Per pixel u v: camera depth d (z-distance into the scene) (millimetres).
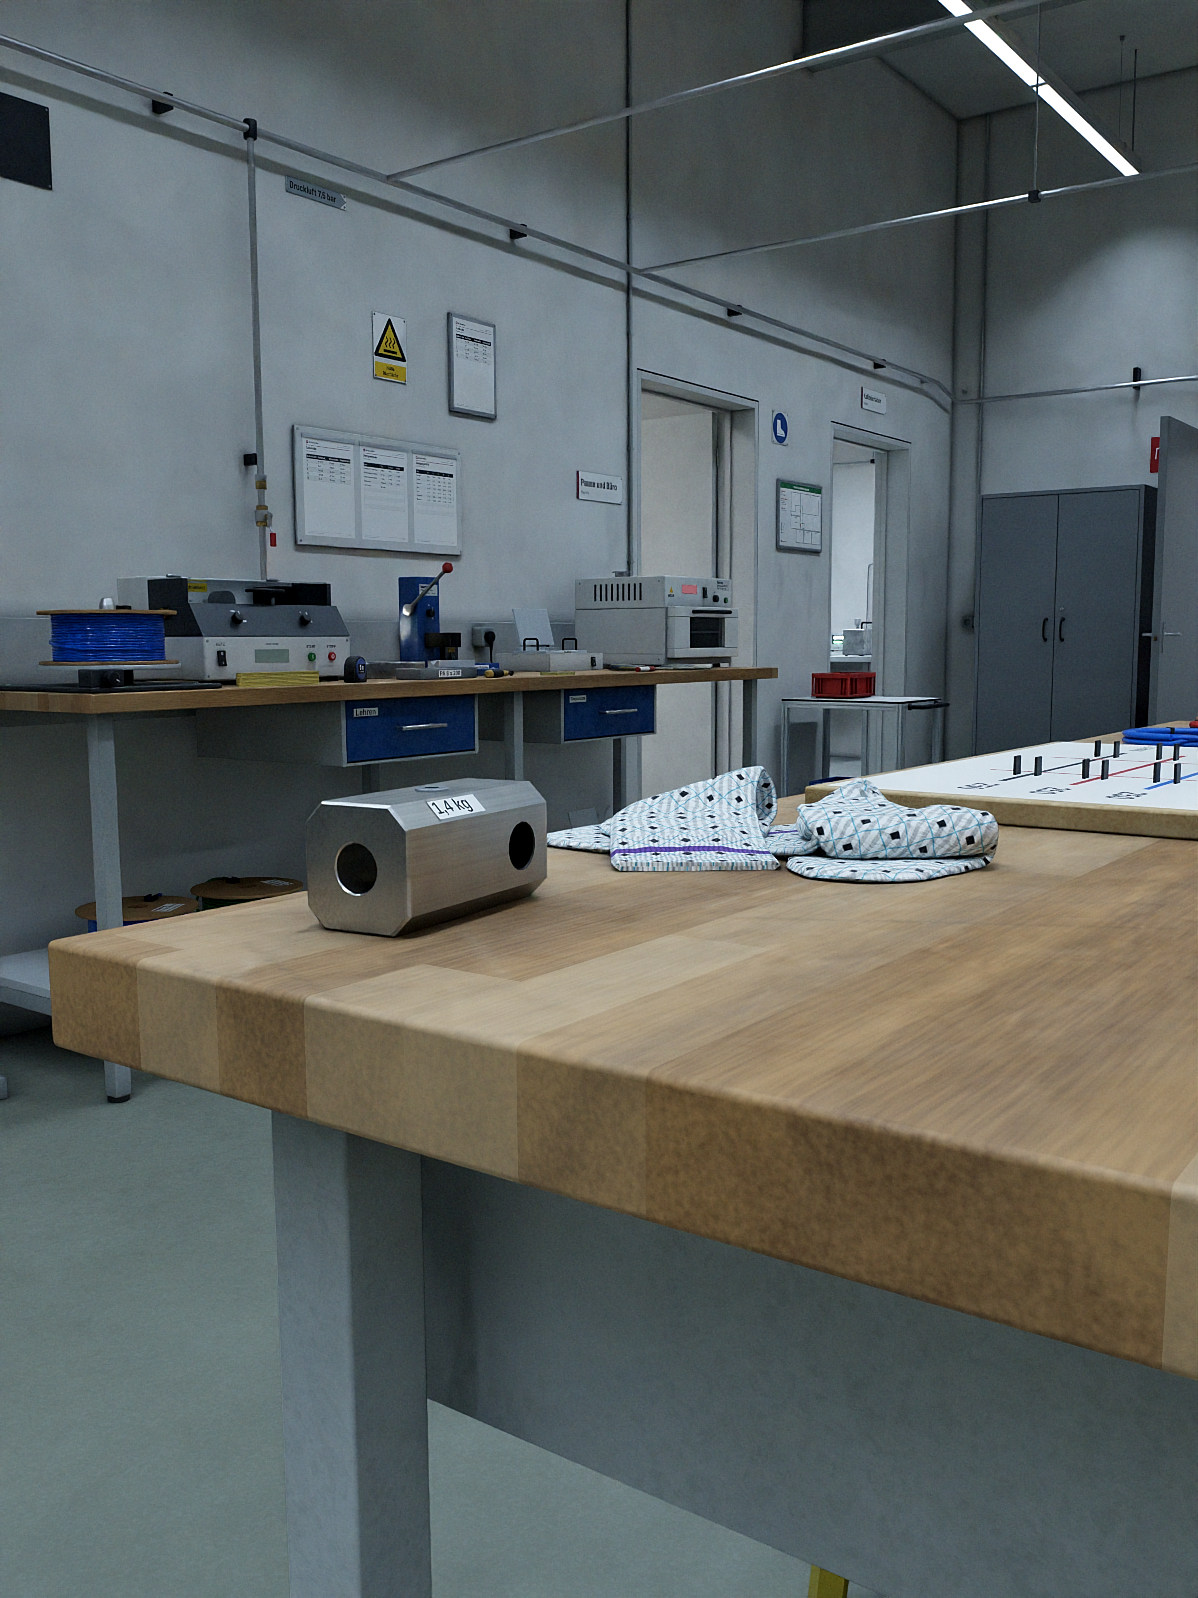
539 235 4923
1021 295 7869
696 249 5868
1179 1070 341
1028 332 7868
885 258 7329
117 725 3751
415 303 4549
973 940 489
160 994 459
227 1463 1694
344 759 3487
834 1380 459
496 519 4951
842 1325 455
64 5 3473
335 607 3702
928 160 7682
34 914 3589
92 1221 2407
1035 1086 329
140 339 3723
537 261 5034
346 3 4219
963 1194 295
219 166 3888
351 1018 404
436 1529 1567
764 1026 382
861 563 11527
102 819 2946
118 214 3642
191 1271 2215
